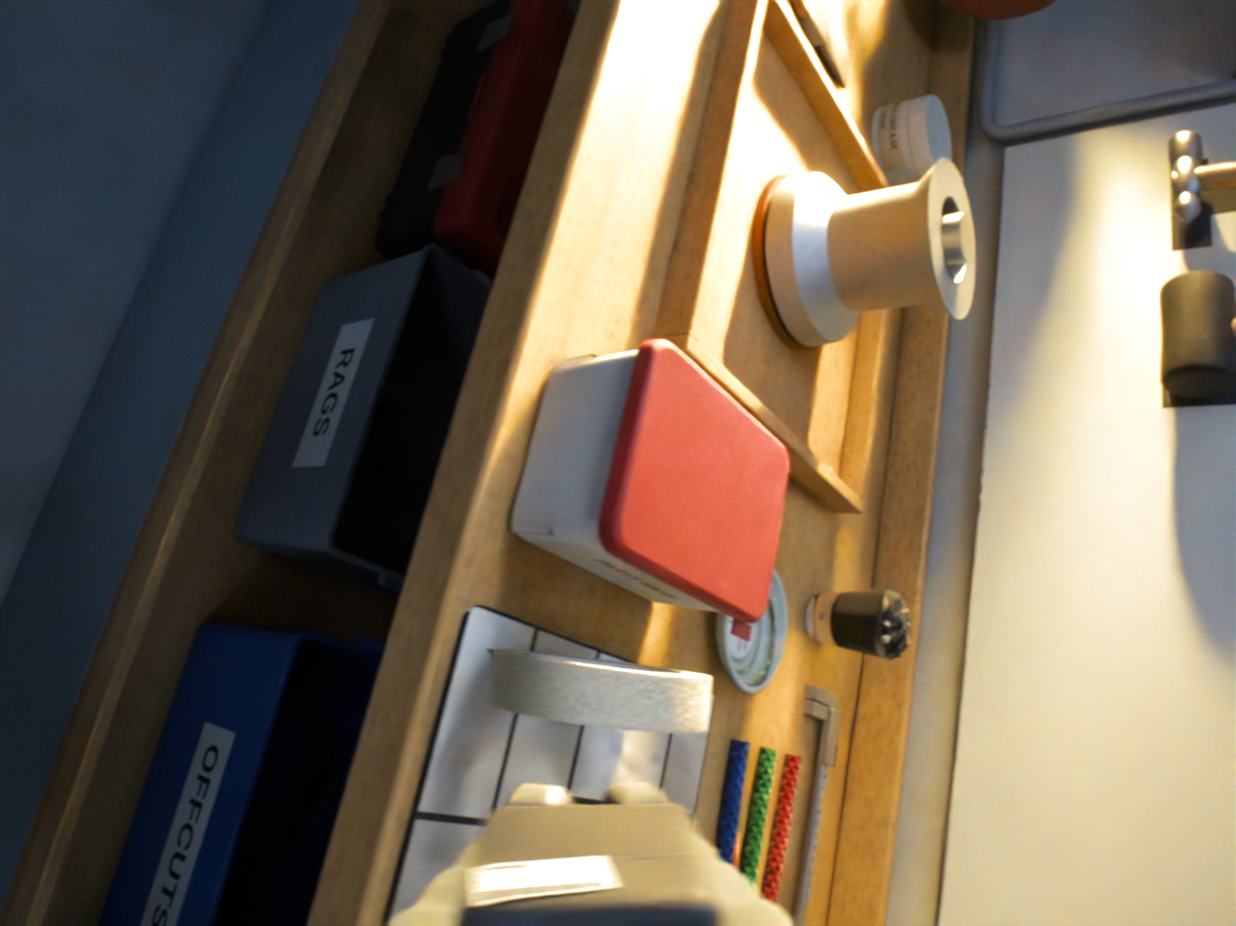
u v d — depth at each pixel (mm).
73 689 836
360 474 1078
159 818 814
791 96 757
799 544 757
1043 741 742
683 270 592
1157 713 701
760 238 685
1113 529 776
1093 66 994
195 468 873
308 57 1141
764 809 667
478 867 109
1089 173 924
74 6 1103
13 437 1043
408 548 1139
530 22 1101
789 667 736
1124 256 867
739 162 677
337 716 1043
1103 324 853
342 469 855
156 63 1194
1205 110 875
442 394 1194
